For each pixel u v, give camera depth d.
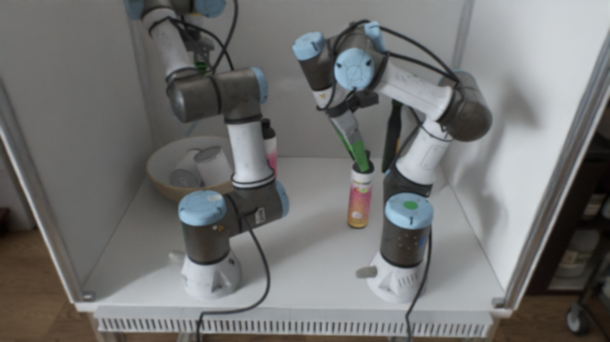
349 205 1.062
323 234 1.067
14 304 2.010
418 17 1.139
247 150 0.836
